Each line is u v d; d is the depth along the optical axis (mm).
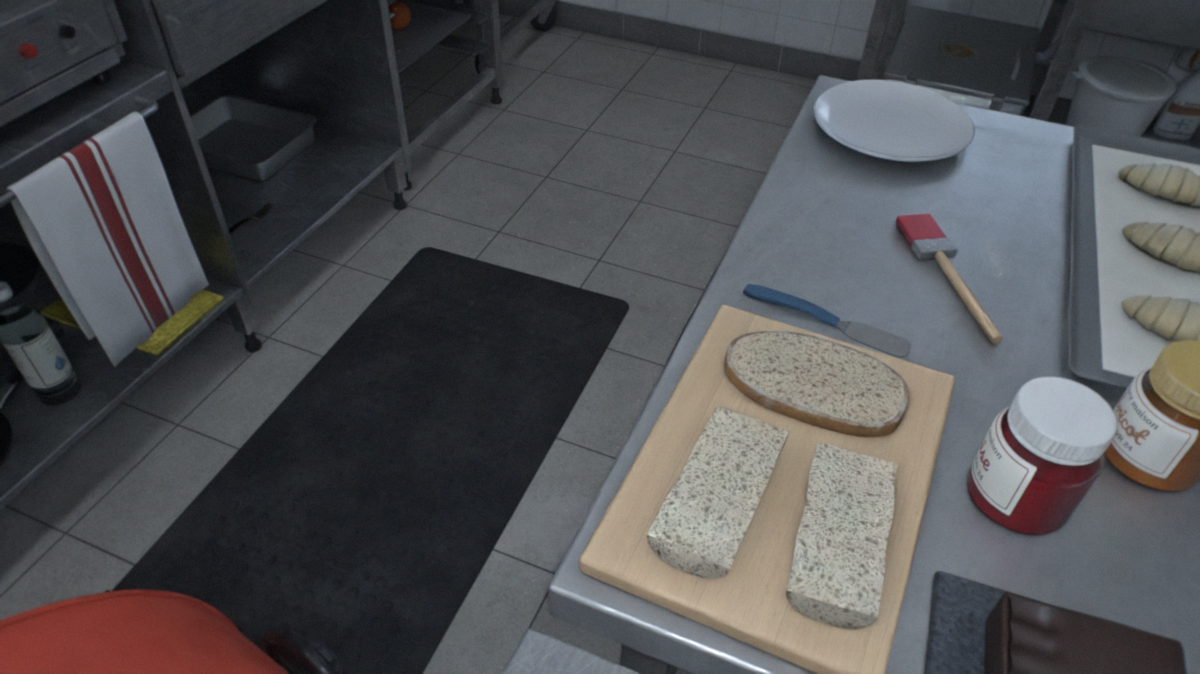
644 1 3143
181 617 898
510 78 3026
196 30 1555
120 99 1474
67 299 1454
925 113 1073
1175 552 631
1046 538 638
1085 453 578
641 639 593
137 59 1559
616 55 3172
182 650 836
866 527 590
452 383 1959
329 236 2352
